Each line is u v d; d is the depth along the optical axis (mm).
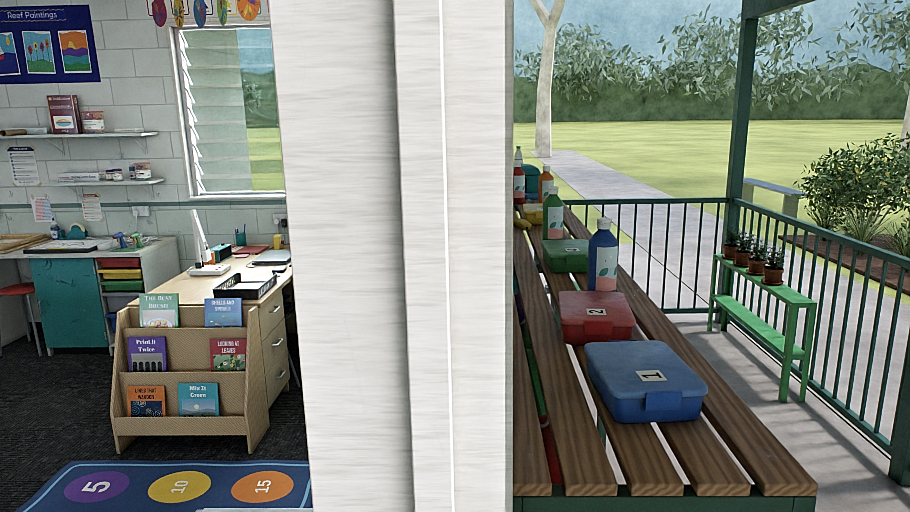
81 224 4768
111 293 4403
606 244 1508
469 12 396
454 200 426
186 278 3838
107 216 4815
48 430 3483
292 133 418
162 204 4779
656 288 5918
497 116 411
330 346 455
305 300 447
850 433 3284
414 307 433
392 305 446
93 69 4542
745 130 4570
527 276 1810
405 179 411
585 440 921
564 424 968
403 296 444
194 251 4865
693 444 904
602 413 1004
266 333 3466
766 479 817
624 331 1258
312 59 406
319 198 428
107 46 4501
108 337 4503
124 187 4755
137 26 4461
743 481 814
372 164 421
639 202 4748
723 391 1068
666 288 5912
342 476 482
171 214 4797
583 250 1857
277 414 3613
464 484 480
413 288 430
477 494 482
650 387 954
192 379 3211
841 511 2664
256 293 3361
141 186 4613
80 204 4798
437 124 402
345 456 477
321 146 419
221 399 3235
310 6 398
